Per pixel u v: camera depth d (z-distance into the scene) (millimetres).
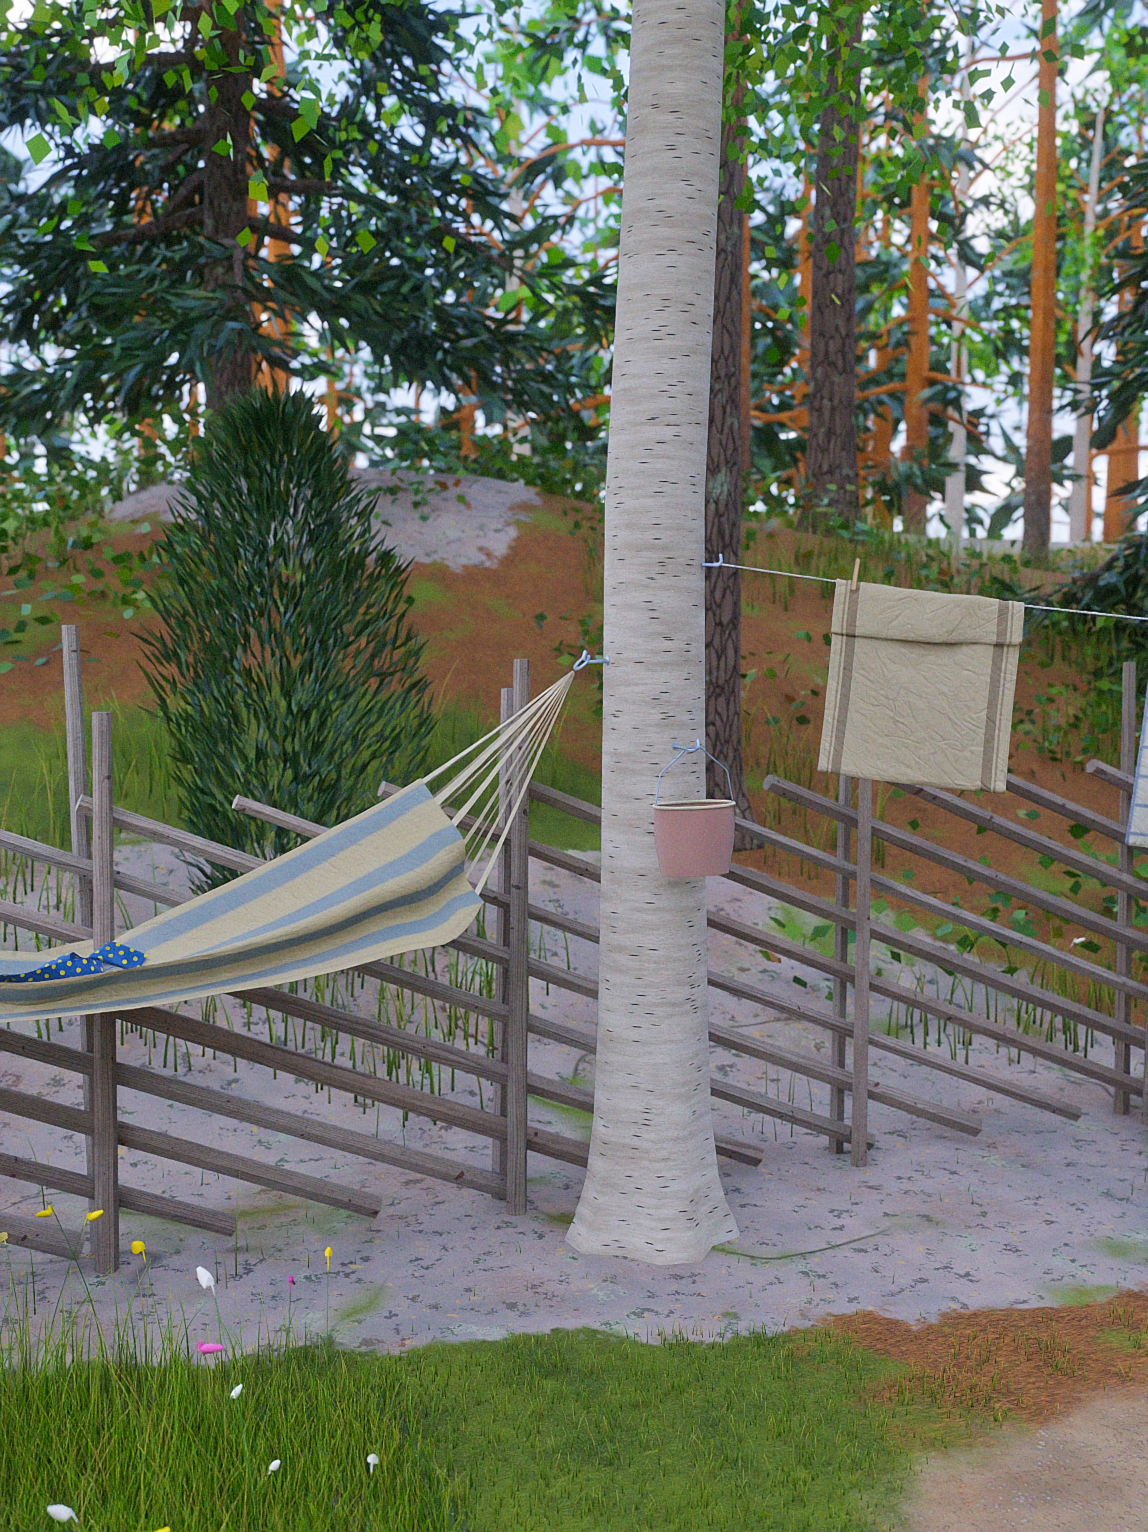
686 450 3823
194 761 5089
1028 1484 2885
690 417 3822
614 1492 2856
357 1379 3280
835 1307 3628
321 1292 3705
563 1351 3365
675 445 3810
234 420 5384
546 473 9807
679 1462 2959
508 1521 2764
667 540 3824
